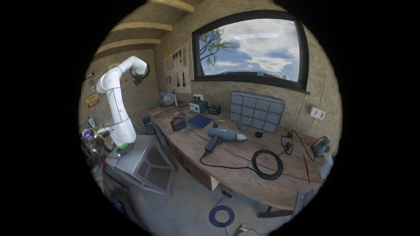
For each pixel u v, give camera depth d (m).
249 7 0.220
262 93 0.557
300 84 0.347
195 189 0.794
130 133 0.374
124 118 0.336
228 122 0.650
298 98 0.374
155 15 0.380
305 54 0.215
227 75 0.722
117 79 0.257
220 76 0.774
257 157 0.331
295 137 0.393
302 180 0.143
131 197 0.443
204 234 0.250
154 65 1.677
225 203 0.613
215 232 0.276
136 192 0.552
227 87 0.740
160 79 1.689
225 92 0.777
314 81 0.238
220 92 0.814
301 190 0.108
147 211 0.370
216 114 0.770
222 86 0.769
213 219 0.435
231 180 0.250
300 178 0.158
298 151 0.288
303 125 0.394
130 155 0.421
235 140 0.458
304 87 0.331
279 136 0.437
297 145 0.328
